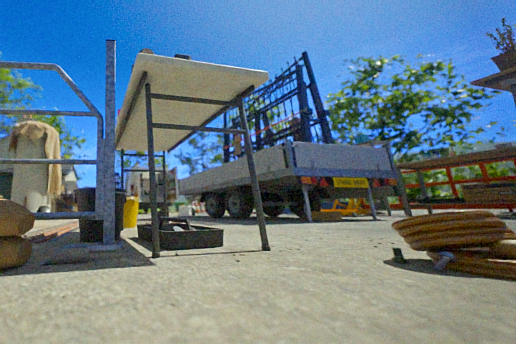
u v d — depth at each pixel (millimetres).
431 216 548
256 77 861
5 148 13752
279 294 385
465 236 513
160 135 1509
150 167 768
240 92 967
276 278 473
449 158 3002
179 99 877
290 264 589
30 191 5100
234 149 3993
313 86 2883
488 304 334
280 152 2388
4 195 10293
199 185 4143
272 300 360
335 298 364
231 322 292
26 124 5290
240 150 3841
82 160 969
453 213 525
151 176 758
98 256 728
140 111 1139
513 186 2620
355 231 1367
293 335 260
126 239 1146
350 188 3038
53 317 313
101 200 924
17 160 939
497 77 1015
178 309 333
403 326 276
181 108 1112
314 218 3062
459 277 462
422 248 596
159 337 260
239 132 897
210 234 866
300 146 2330
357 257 659
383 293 383
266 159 2577
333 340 249
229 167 3260
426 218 554
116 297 382
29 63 1041
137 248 870
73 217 909
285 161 2321
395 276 475
